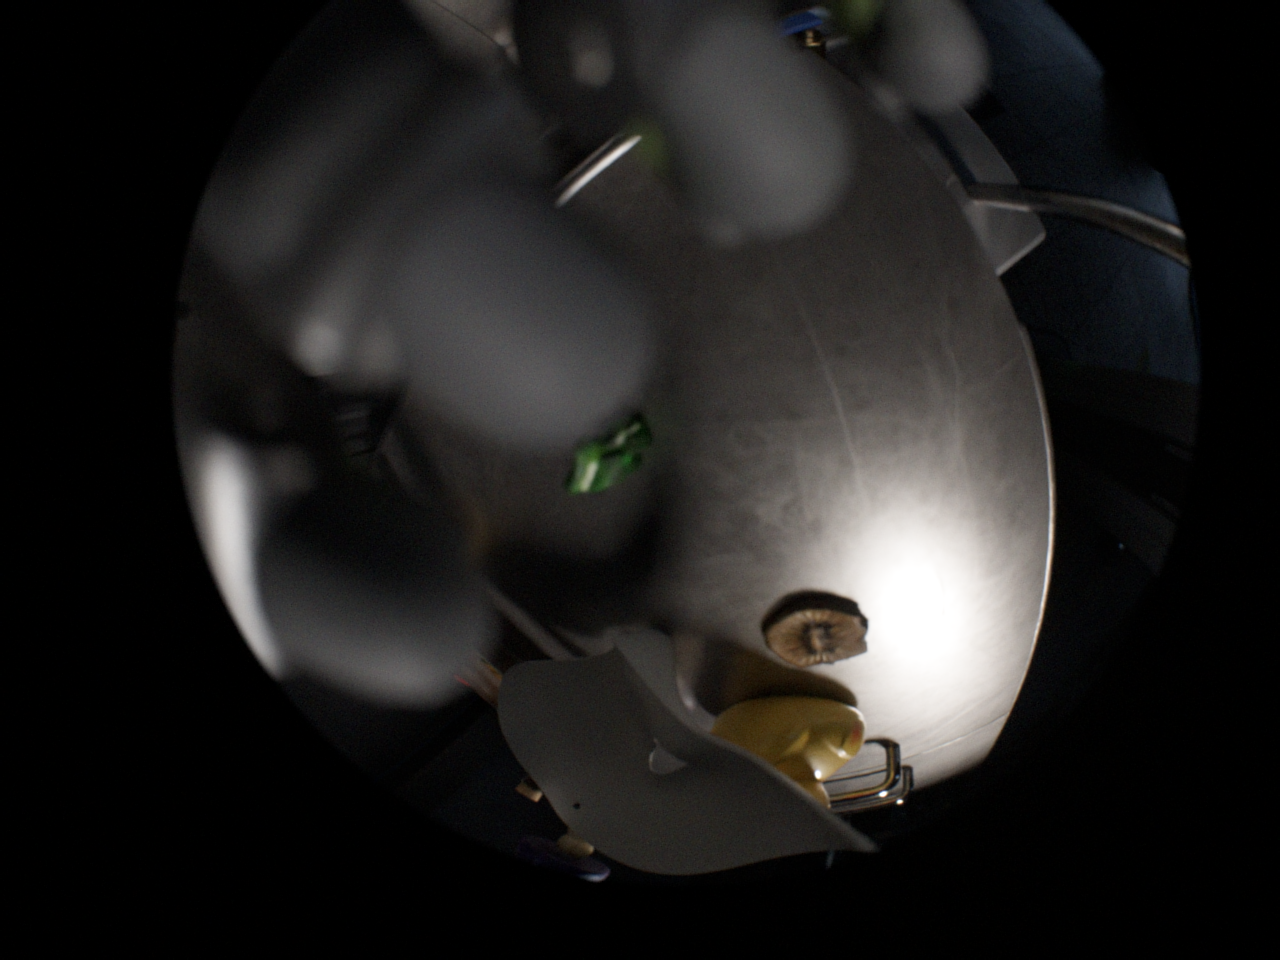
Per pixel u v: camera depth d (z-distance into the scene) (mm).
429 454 141
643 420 95
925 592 72
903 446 73
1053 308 510
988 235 77
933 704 67
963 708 58
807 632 83
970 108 493
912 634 73
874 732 79
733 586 93
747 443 86
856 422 77
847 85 63
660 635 98
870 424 76
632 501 100
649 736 70
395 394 570
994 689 52
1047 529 53
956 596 68
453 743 151
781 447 84
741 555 91
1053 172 404
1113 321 369
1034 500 57
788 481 84
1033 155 430
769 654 92
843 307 75
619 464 77
